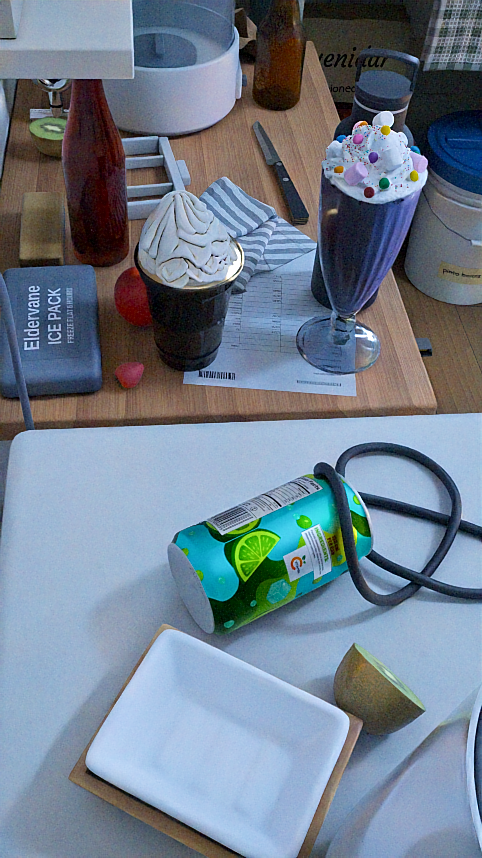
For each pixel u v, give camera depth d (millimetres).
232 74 1059
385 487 582
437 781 271
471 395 1842
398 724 437
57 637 495
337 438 609
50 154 1006
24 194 918
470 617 519
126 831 427
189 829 396
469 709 269
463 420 628
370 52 683
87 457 584
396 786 317
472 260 1926
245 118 1113
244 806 414
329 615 515
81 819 429
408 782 300
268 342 830
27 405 665
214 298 718
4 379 740
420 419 628
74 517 551
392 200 649
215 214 931
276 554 469
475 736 232
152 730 439
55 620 502
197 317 729
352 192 649
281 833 394
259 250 903
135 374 763
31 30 553
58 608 507
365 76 709
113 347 813
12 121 1076
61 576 522
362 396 790
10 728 458
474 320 2008
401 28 1858
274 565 468
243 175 1023
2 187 978
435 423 624
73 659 486
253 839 389
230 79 1058
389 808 312
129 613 508
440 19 1349
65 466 578
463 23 1359
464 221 1850
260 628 506
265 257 912
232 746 435
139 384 783
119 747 418
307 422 620
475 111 1930
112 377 787
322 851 426
